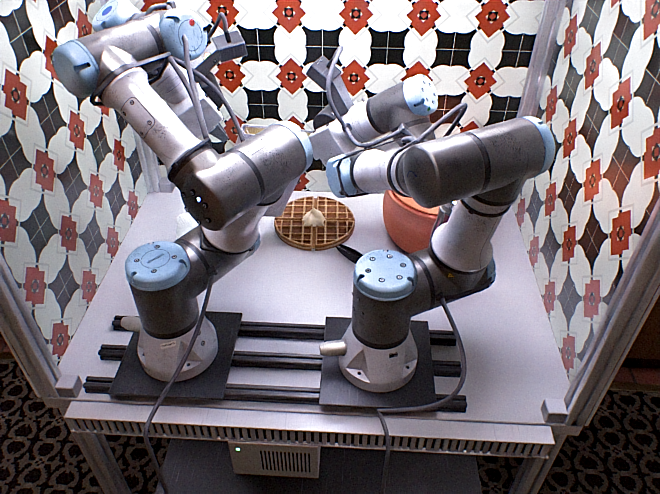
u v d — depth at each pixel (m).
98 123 1.067
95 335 1.001
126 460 1.749
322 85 0.900
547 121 1.078
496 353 0.969
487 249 0.793
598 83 0.857
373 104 0.879
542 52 1.065
